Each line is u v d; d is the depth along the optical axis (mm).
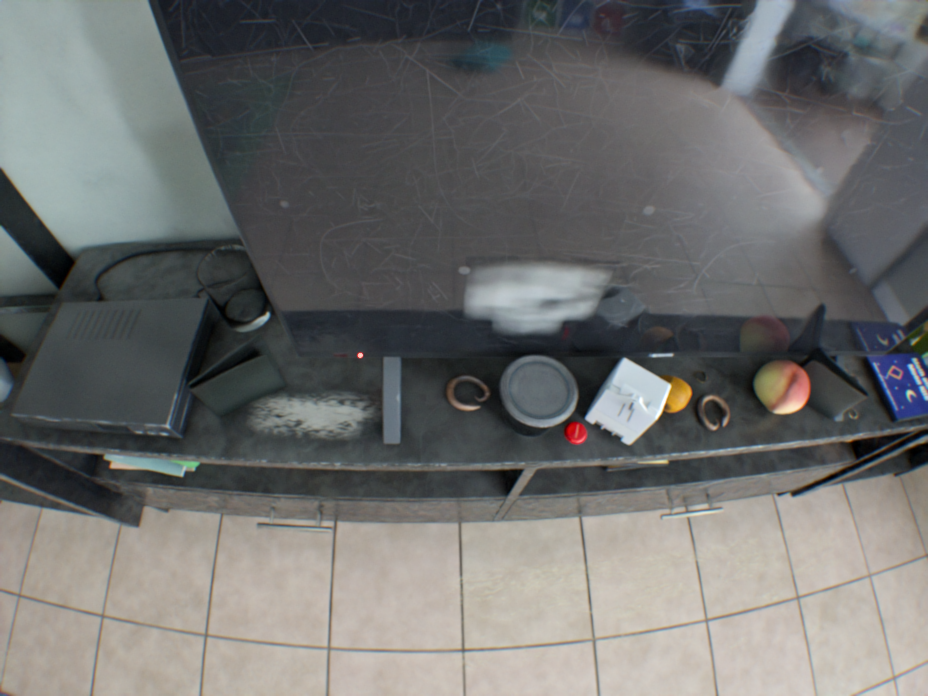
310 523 994
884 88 229
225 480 735
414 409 571
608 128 285
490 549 987
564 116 278
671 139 290
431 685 813
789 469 792
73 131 522
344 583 924
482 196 338
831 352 576
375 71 247
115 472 718
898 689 747
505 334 507
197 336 567
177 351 545
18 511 906
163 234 733
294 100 259
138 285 663
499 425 565
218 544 944
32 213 616
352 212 347
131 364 529
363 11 213
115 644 776
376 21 219
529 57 242
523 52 239
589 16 218
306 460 524
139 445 514
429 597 920
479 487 761
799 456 808
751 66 234
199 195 667
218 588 886
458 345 524
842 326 511
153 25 421
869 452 768
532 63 245
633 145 296
